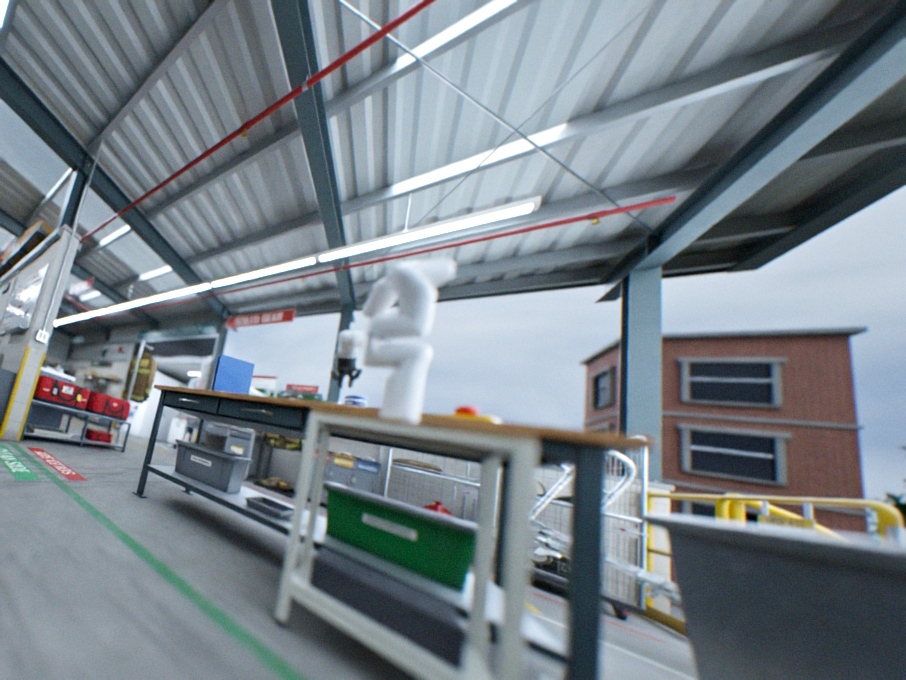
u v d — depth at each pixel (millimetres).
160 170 3321
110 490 1794
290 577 851
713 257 2648
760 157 1804
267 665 670
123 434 6981
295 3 1600
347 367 1286
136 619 710
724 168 1966
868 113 1714
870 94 1415
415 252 2949
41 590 725
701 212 2066
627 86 1830
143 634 666
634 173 2270
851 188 1929
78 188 3172
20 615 628
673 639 1757
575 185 2427
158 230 4396
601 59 1762
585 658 652
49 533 1033
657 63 1725
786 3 1454
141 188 3690
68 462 2279
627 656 1296
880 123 1719
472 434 666
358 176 2812
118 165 3419
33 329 2606
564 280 3243
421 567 984
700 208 2147
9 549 867
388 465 2931
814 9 1436
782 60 1539
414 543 1009
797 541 612
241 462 1684
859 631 554
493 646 1057
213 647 683
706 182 2062
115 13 2110
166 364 7701
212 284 4239
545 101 1837
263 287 5208
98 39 2286
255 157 2730
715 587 786
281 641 770
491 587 1069
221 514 1915
